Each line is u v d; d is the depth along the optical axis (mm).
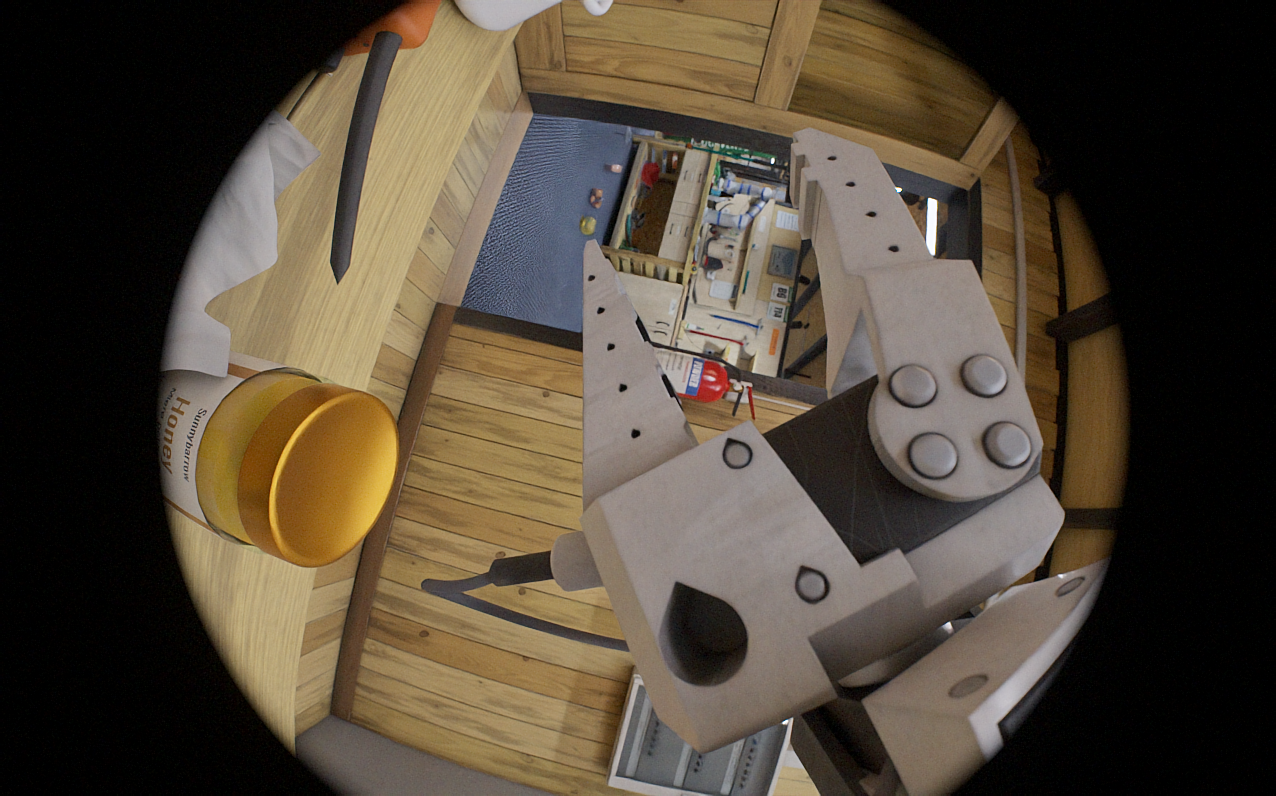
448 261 1591
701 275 4045
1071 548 1339
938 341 56
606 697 1386
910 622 53
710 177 3957
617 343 83
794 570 55
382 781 1129
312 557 136
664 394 76
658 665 56
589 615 1428
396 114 235
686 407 1530
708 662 67
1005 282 1595
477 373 1571
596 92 1679
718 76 1524
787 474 59
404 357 1472
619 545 62
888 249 73
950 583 53
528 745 1361
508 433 1522
